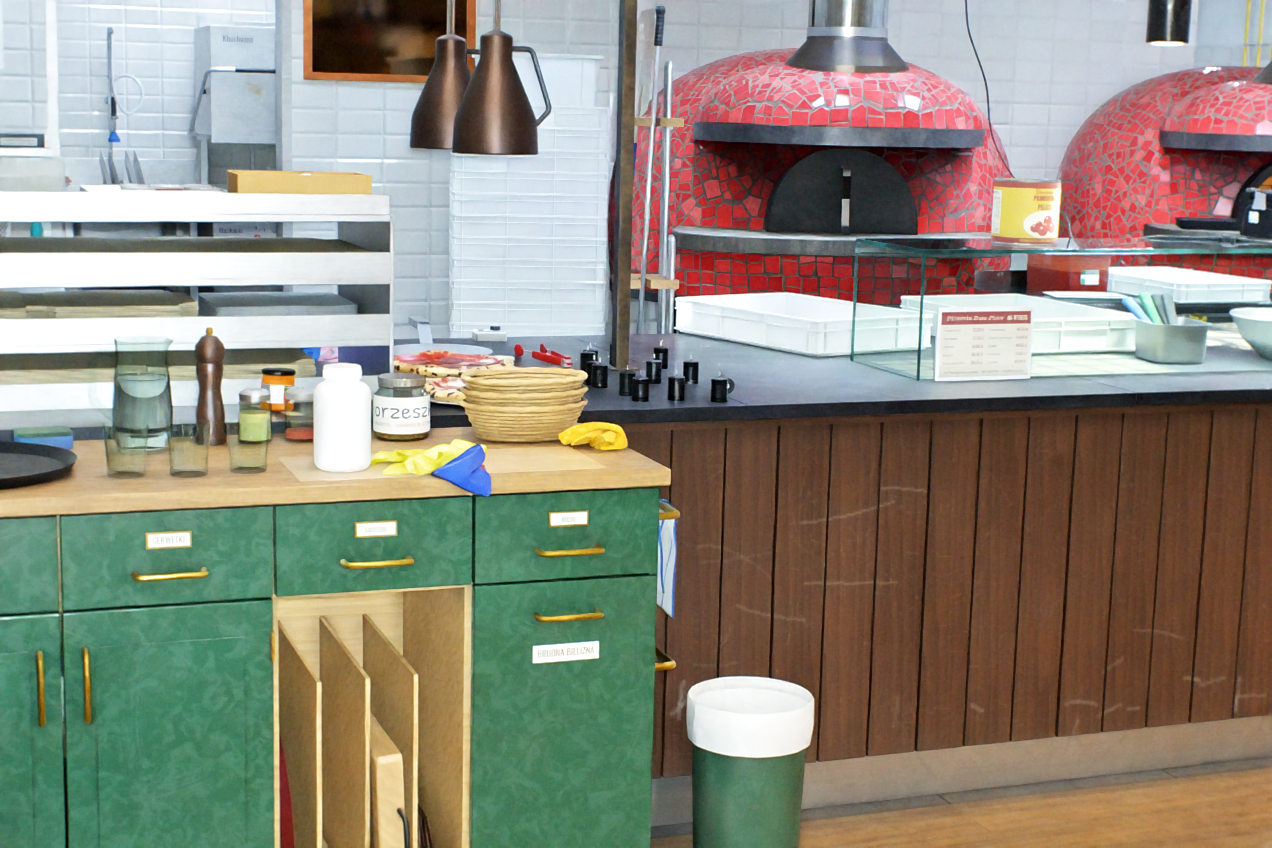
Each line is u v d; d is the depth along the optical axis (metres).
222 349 3.459
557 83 7.384
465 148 3.828
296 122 7.904
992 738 4.379
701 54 8.463
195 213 3.722
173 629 3.116
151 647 3.105
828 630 4.184
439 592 3.468
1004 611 4.333
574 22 8.240
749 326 4.960
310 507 3.160
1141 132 8.100
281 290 8.037
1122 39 9.184
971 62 8.927
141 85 10.710
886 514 4.187
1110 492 4.377
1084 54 9.126
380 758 3.296
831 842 4.063
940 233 6.984
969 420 4.218
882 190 6.822
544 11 8.186
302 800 3.449
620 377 4.047
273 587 3.184
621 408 3.884
